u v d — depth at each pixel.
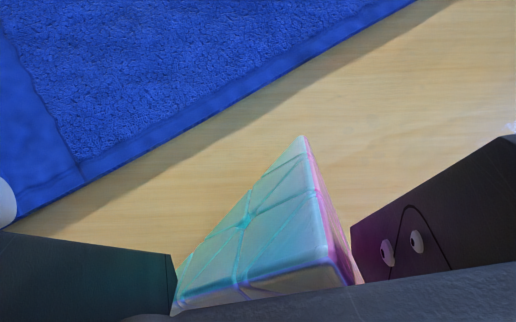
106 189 0.167
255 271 0.095
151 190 0.168
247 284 0.099
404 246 0.075
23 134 0.160
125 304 0.085
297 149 0.153
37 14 0.176
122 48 0.174
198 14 0.182
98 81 0.169
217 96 0.171
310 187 0.112
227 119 0.180
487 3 0.210
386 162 0.180
